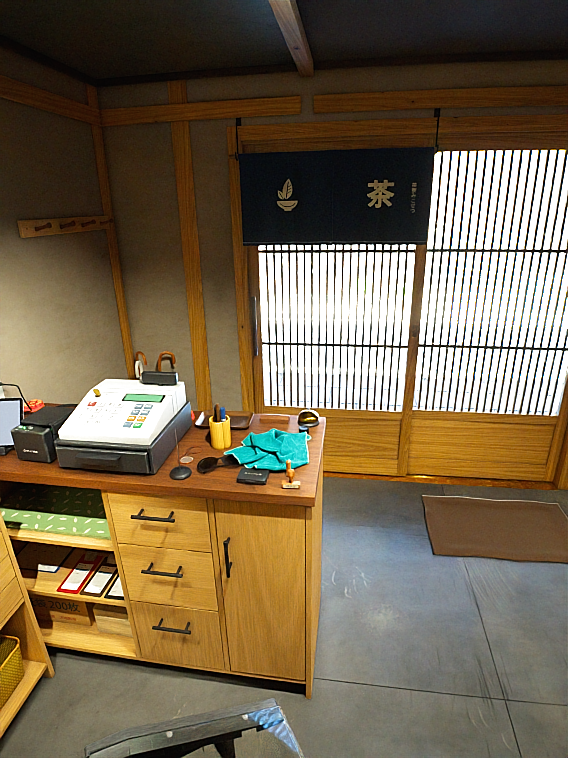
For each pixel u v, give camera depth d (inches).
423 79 82.00
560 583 81.05
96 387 61.97
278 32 68.43
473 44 74.28
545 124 81.38
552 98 79.37
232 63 83.02
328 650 70.14
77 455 52.74
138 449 52.61
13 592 57.91
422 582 82.57
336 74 83.86
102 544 58.82
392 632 72.86
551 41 72.30
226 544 52.27
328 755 56.04
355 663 67.94
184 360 111.01
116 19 61.53
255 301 101.95
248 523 52.70
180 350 110.17
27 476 54.65
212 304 104.57
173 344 109.87
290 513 51.23
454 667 66.75
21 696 60.18
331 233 91.98
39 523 62.25
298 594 55.69
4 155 67.90
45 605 70.08
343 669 67.08
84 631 69.66
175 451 59.09
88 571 67.47
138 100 90.74
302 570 54.13
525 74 79.19
